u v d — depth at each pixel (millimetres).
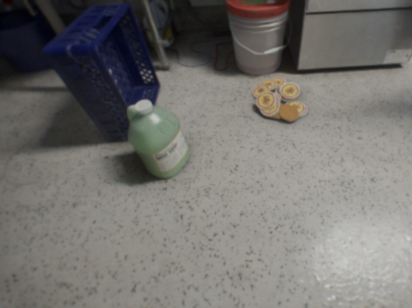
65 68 689
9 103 1126
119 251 646
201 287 582
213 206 731
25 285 599
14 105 1114
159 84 1181
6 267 629
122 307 561
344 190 757
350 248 635
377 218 690
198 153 882
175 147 759
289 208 720
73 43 671
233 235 668
